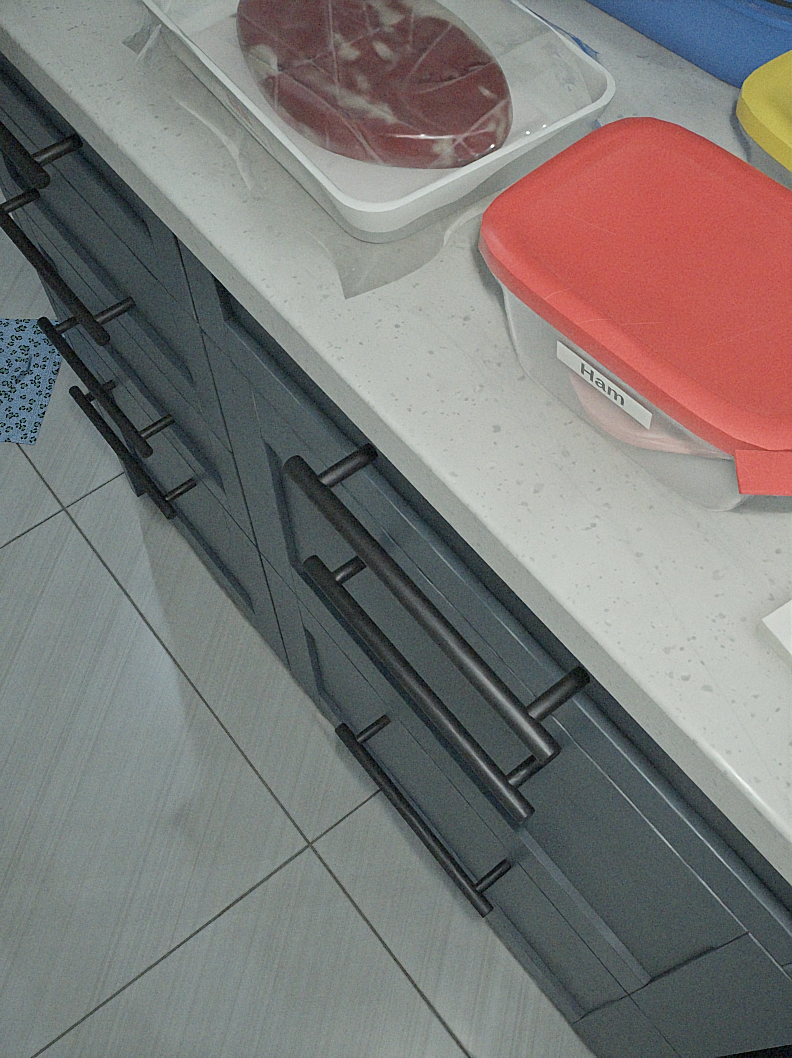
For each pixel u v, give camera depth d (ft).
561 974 3.142
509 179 1.527
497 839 2.677
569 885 2.415
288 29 1.635
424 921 3.862
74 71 1.718
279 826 4.049
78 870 3.964
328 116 1.528
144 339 2.753
